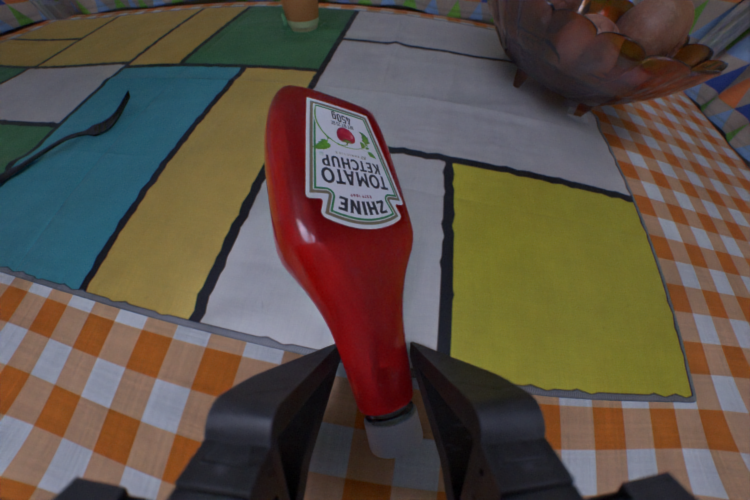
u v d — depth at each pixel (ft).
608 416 0.427
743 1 0.896
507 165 0.729
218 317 0.488
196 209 0.607
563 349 0.487
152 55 1.013
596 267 0.581
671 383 0.451
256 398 0.208
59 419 0.373
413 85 0.908
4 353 0.415
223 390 0.430
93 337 0.451
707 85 1.087
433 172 0.697
